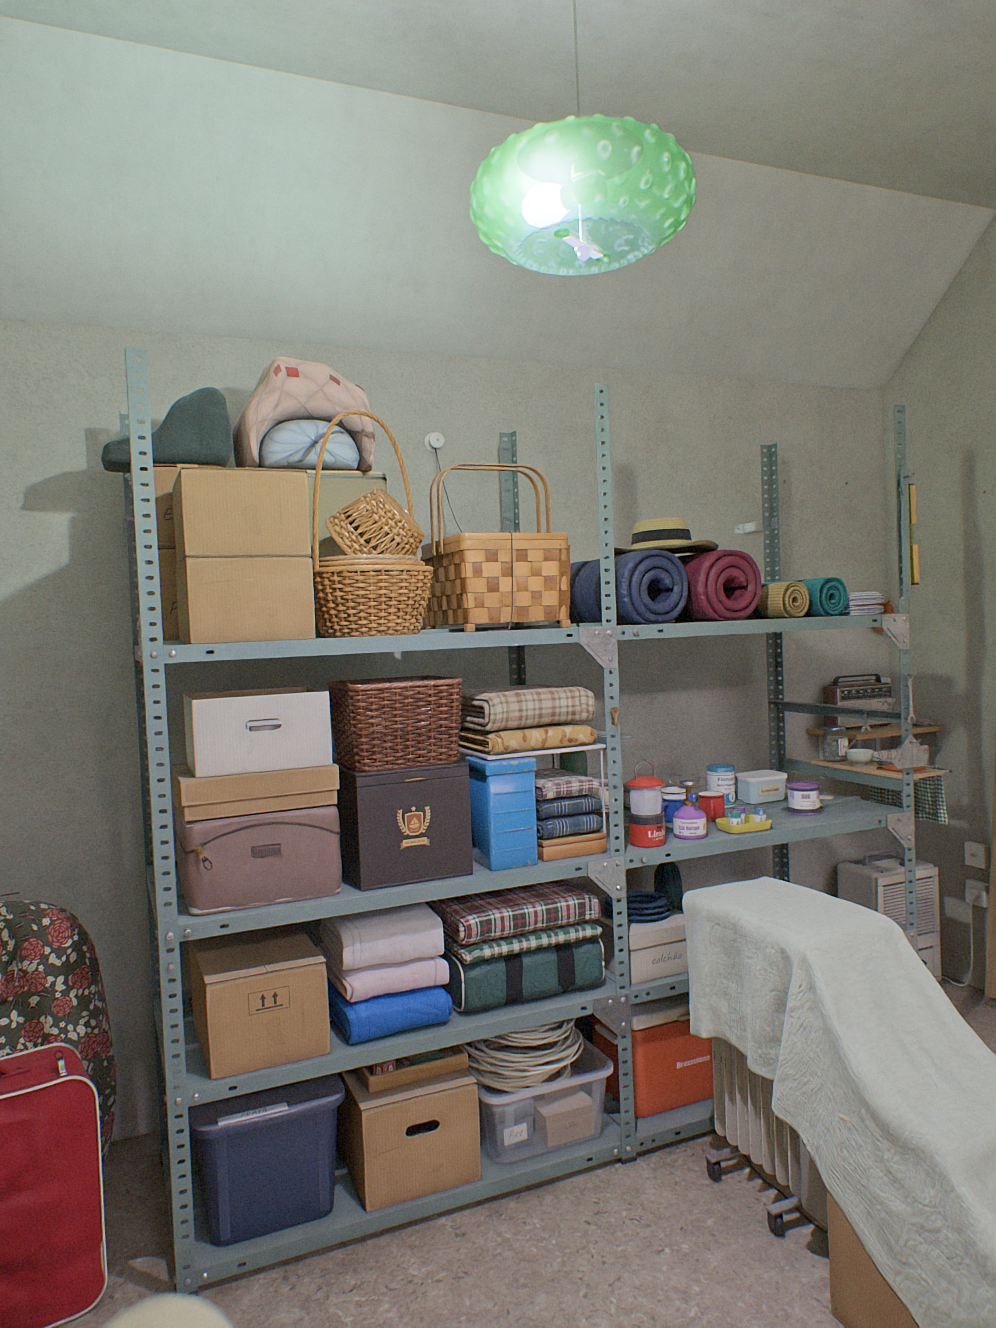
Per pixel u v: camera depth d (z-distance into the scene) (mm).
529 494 3092
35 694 2524
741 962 2123
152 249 2457
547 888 2473
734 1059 2314
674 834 2567
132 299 2540
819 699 3596
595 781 2421
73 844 2568
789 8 2084
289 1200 2116
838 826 2676
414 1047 2181
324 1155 2138
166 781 1950
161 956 1954
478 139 2495
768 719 3312
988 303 3243
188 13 2019
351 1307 1943
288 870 2091
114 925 2614
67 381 2539
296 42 2131
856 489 3647
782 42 2206
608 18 2091
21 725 2512
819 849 3610
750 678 3464
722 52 2235
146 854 2500
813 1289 1942
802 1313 1877
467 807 2257
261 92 2260
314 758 2111
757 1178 2328
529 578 2319
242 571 2027
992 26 2183
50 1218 1903
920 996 1919
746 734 3462
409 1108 2198
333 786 2126
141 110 2213
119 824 2613
